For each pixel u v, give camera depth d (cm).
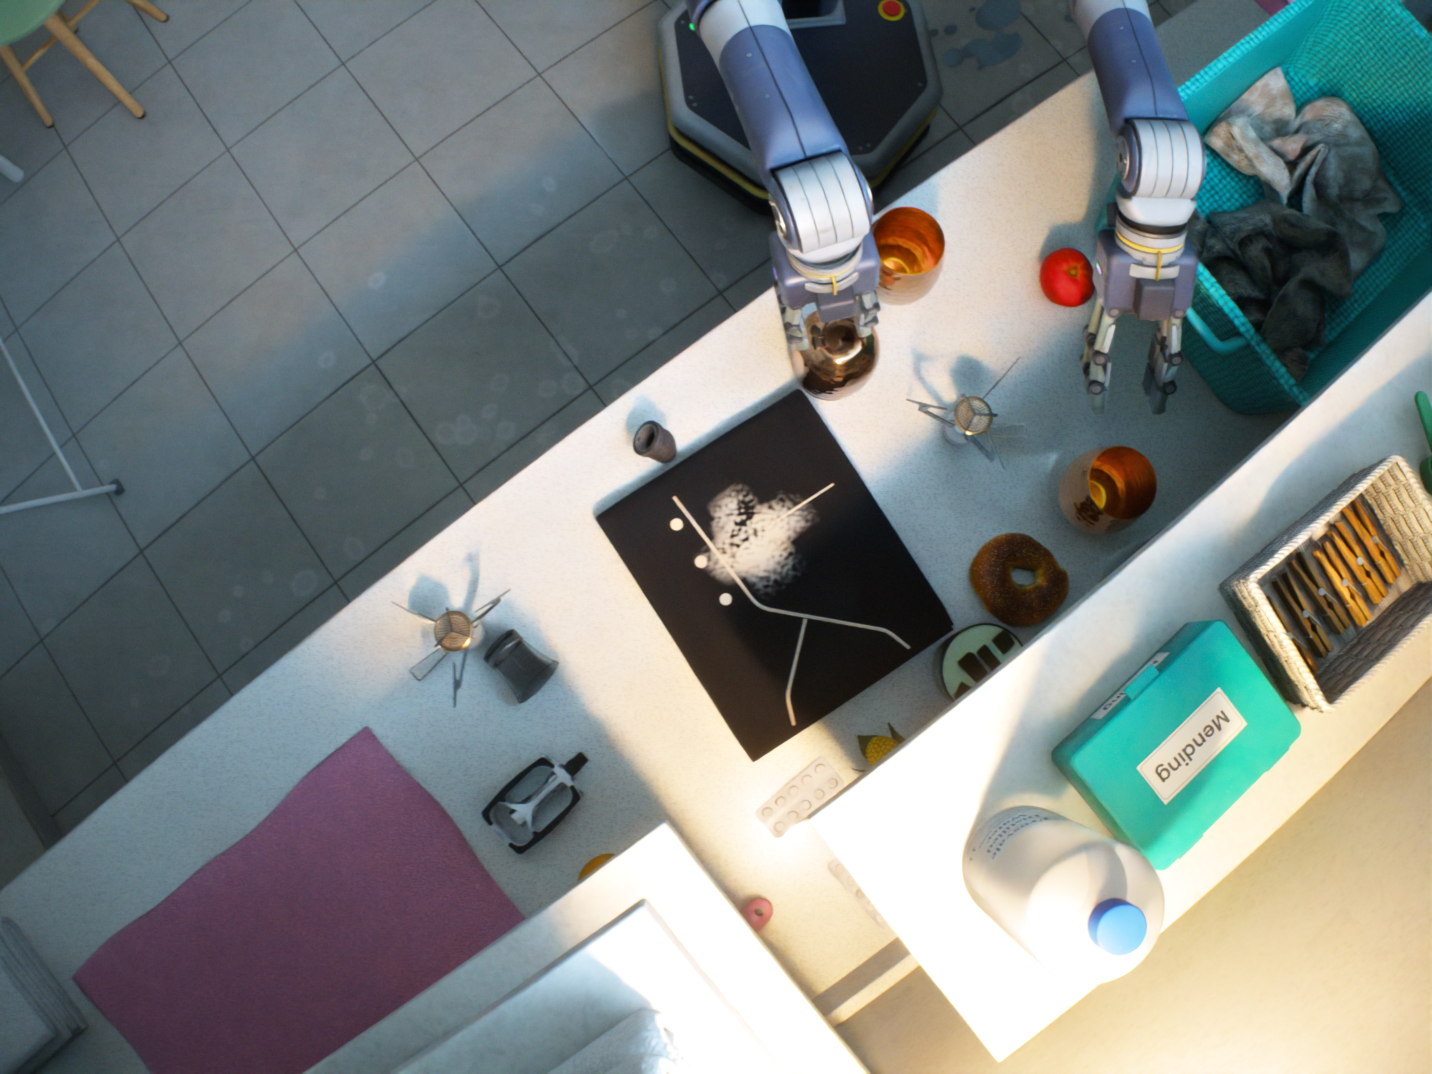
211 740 120.1
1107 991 78.3
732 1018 52.3
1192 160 86.8
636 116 220.2
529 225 218.2
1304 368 119.5
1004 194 125.4
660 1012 50.5
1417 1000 50.3
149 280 217.6
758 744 117.0
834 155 84.4
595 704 120.6
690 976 52.4
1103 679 81.5
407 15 222.6
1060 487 118.1
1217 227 121.7
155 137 220.5
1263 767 75.4
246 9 223.1
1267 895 73.4
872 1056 97.3
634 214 218.4
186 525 213.3
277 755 120.0
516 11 222.5
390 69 221.4
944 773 80.9
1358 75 119.5
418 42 222.0
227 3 223.3
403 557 212.7
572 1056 49.7
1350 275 119.7
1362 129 121.7
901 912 80.1
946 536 122.1
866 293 100.1
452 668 120.9
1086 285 119.0
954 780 80.9
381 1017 117.1
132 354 216.3
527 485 122.5
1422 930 55.3
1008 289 124.4
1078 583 121.6
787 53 87.7
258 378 215.7
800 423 119.5
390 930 118.0
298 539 213.0
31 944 117.9
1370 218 123.6
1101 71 94.0
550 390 215.4
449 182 219.1
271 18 222.8
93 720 209.9
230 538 213.0
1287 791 80.7
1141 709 75.8
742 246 217.8
